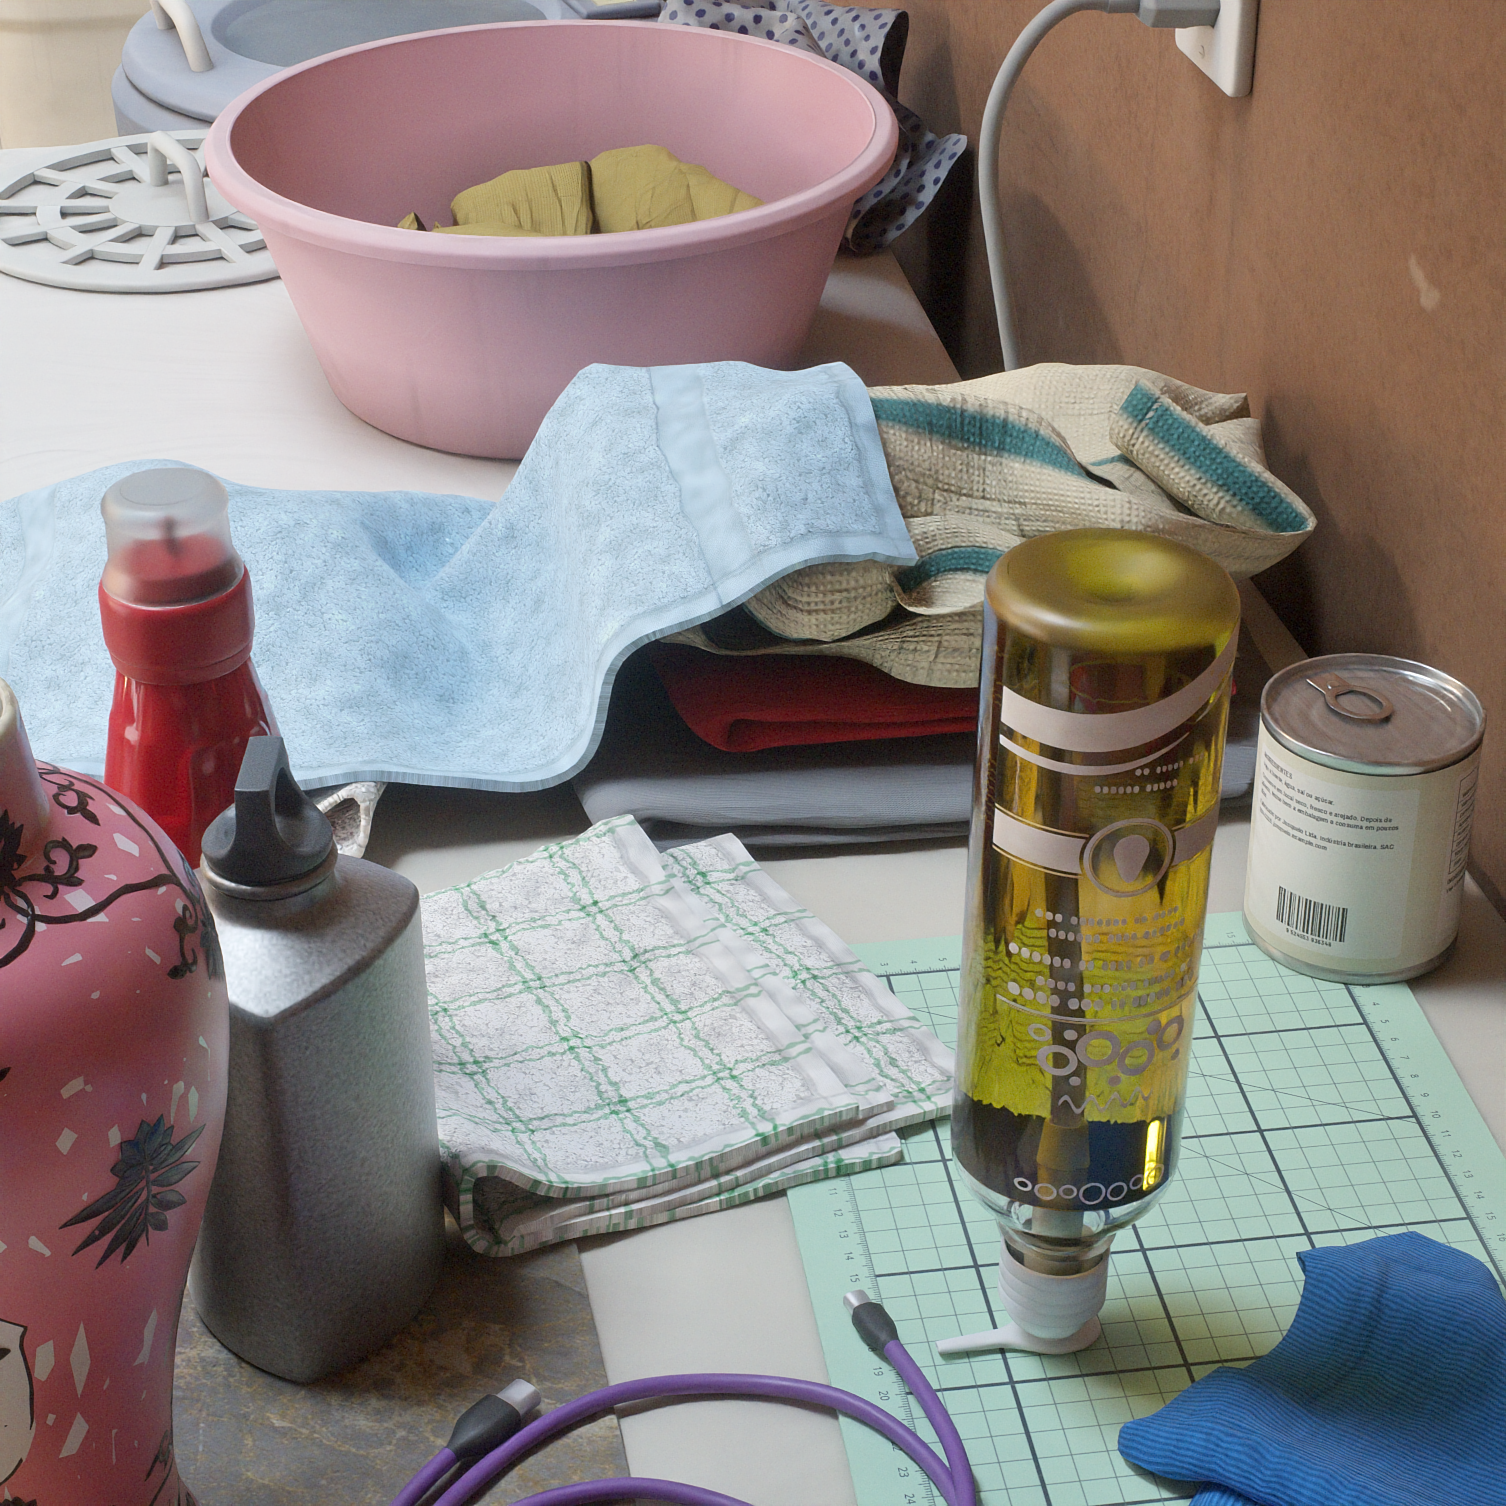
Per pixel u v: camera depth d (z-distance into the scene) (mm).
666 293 1380
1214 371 1319
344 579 1126
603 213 1553
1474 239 1037
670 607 1057
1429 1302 844
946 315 1782
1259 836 1007
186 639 847
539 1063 944
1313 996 999
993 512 1110
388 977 804
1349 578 1187
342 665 1110
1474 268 1039
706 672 1108
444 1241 884
